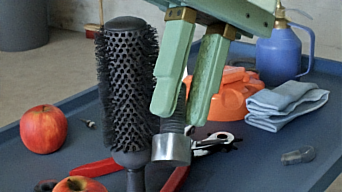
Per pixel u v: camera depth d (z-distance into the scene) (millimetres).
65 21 4123
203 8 419
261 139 771
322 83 950
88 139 787
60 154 749
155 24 3639
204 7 417
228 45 448
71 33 4041
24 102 2912
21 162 730
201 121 437
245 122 822
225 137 755
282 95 795
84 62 3454
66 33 4046
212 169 702
